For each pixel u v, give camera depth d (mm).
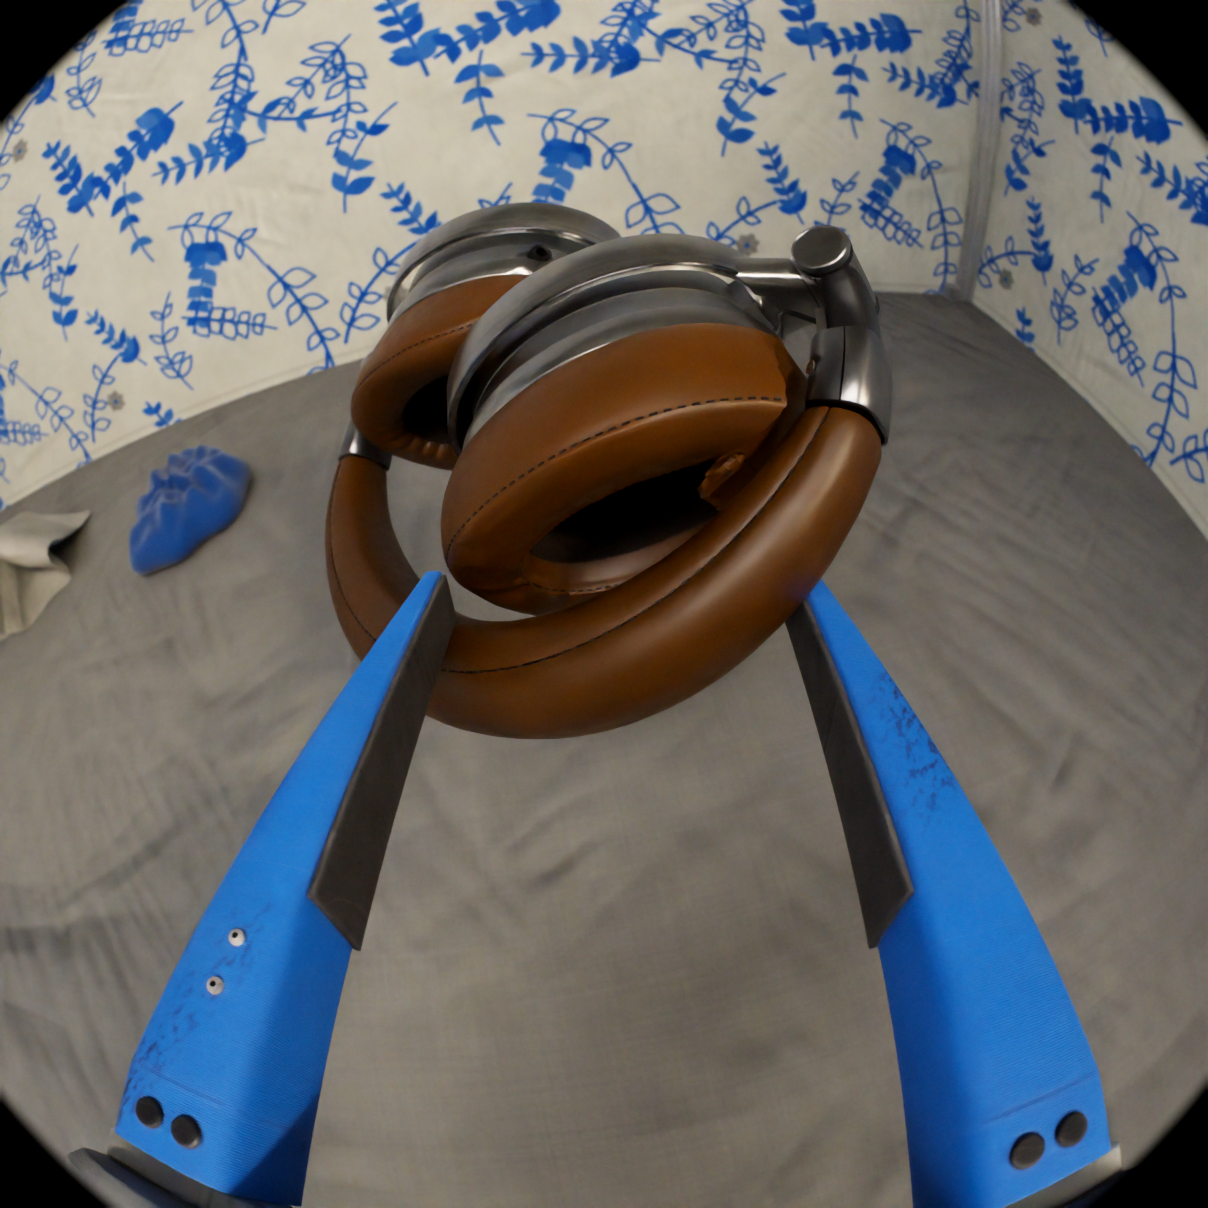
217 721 308
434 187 444
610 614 111
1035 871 218
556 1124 179
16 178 247
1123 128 236
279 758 292
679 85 396
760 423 94
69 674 339
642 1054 197
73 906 229
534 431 102
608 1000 213
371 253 480
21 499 535
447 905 242
